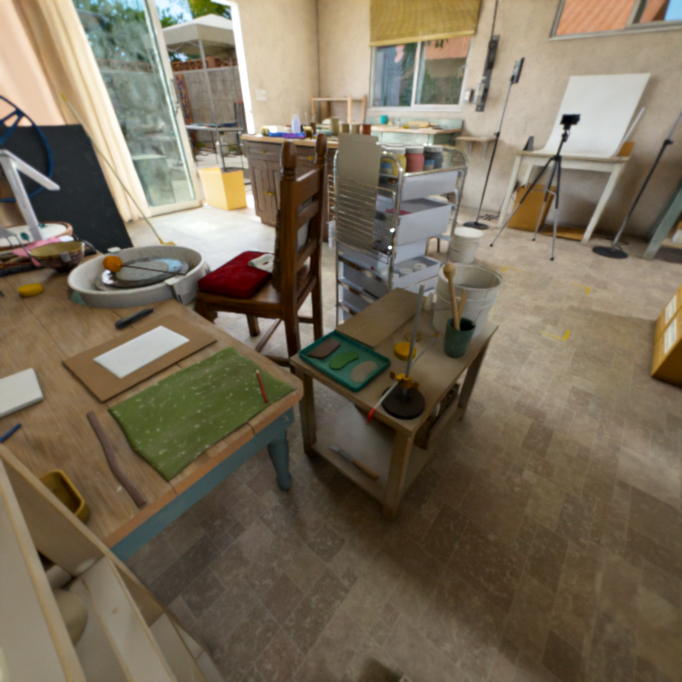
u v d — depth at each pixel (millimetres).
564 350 1772
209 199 4224
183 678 494
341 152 1265
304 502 1077
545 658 776
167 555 947
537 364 1672
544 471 1177
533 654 781
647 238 3241
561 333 1907
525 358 1712
